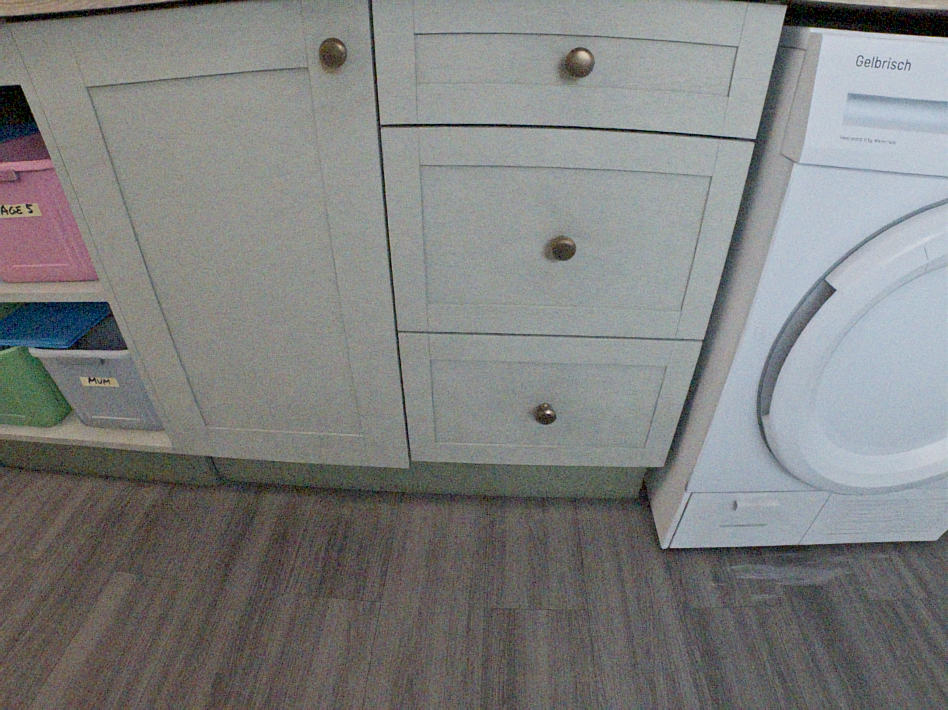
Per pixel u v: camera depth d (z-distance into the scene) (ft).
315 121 1.886
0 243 2.356
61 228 2.299
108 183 2.042
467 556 3.085
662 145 1.878
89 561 2.940
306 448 2.950
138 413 3.042
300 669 2.493
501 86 1.789
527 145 1.913
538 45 1.708
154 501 3.360
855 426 2.313
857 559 2.947
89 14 1.710
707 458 2.544
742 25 1.605
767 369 2.189
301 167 2.008
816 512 2.789
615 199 2.030
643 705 2.343
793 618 2.665
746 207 2.061
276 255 2.246
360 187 2.039
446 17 1.656
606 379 2.567
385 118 1.873
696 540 2.965
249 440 2.941
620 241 2.136
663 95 1.769
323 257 2.245
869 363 2.086
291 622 2.707
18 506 3.260
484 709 2.353
